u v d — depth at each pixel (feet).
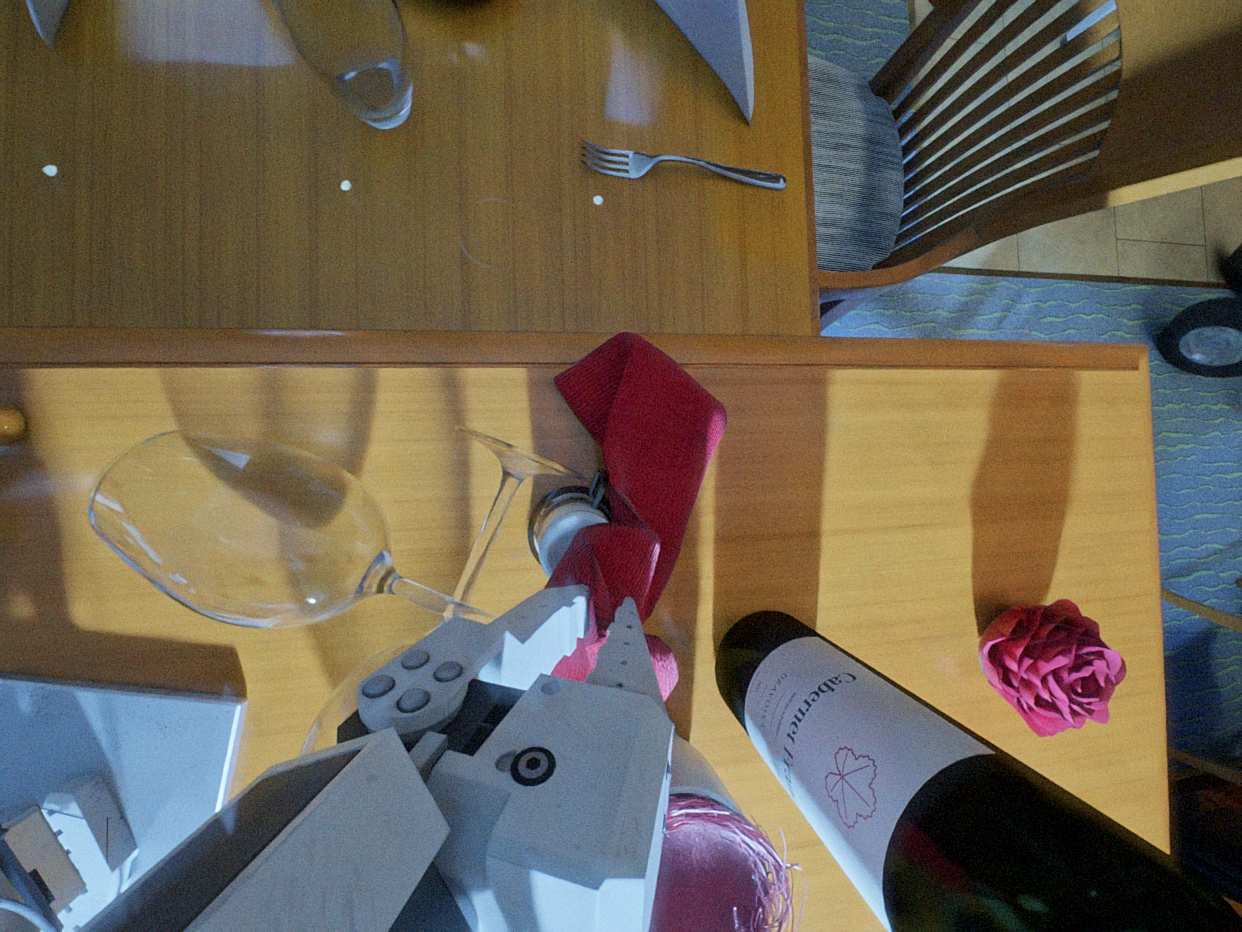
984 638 1.023
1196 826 4.521
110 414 0.800
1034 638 0.954
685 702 0.959
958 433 1.085
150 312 1.142
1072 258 4.650
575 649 0.558
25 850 0.620
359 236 1.229
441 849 0.241
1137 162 1.543
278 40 1.207
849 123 2.444
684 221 1.382
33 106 1.110
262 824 0.186
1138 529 1.169
